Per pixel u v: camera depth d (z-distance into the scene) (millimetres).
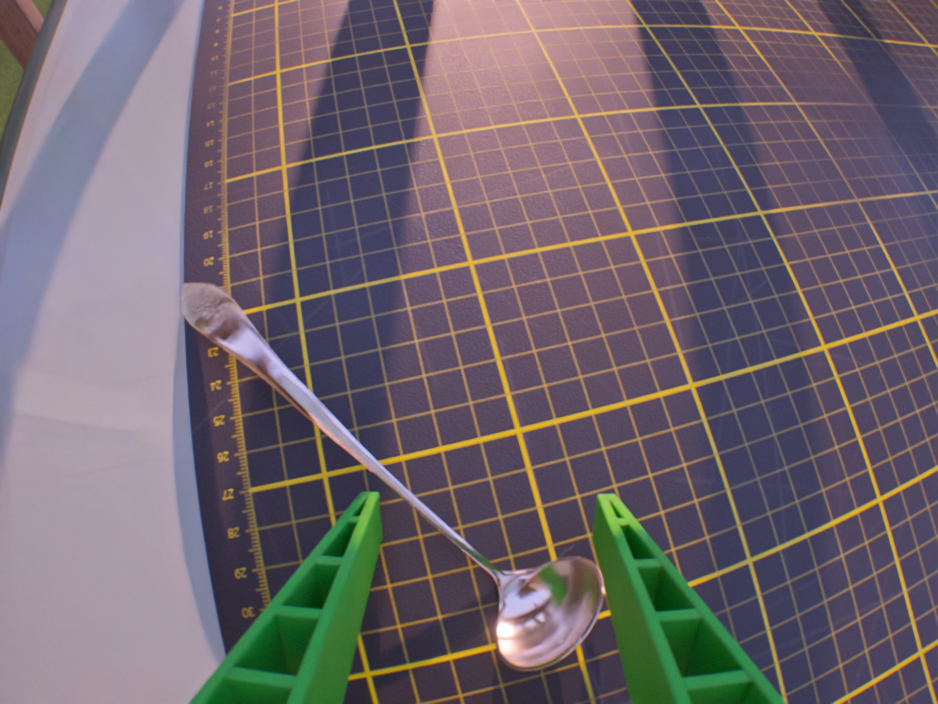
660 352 154
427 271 160
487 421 145
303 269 159
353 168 173
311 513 134
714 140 186
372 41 197
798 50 214
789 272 167
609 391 149
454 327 154
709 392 150
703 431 146
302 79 189
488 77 191
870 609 128
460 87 189
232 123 180
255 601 125
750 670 67
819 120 196
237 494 135
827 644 124
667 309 159
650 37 207
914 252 174
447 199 170
